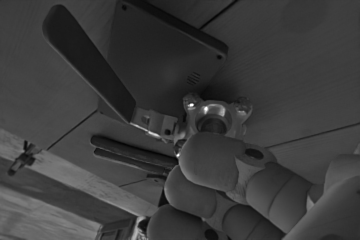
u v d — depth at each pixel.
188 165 0.087
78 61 0.112
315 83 0.177
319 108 0.195
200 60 0.167
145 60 0.177
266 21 0.148
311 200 0.066
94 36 0.186
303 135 0.226
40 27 0.190
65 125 0.312
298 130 0.222
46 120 0.313
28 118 0.319
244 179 0.082
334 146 0.229
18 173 3.439
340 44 0.149
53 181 3.381
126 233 3.917
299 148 0.244
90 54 0.120
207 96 0.212
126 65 0.186
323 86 0.177
